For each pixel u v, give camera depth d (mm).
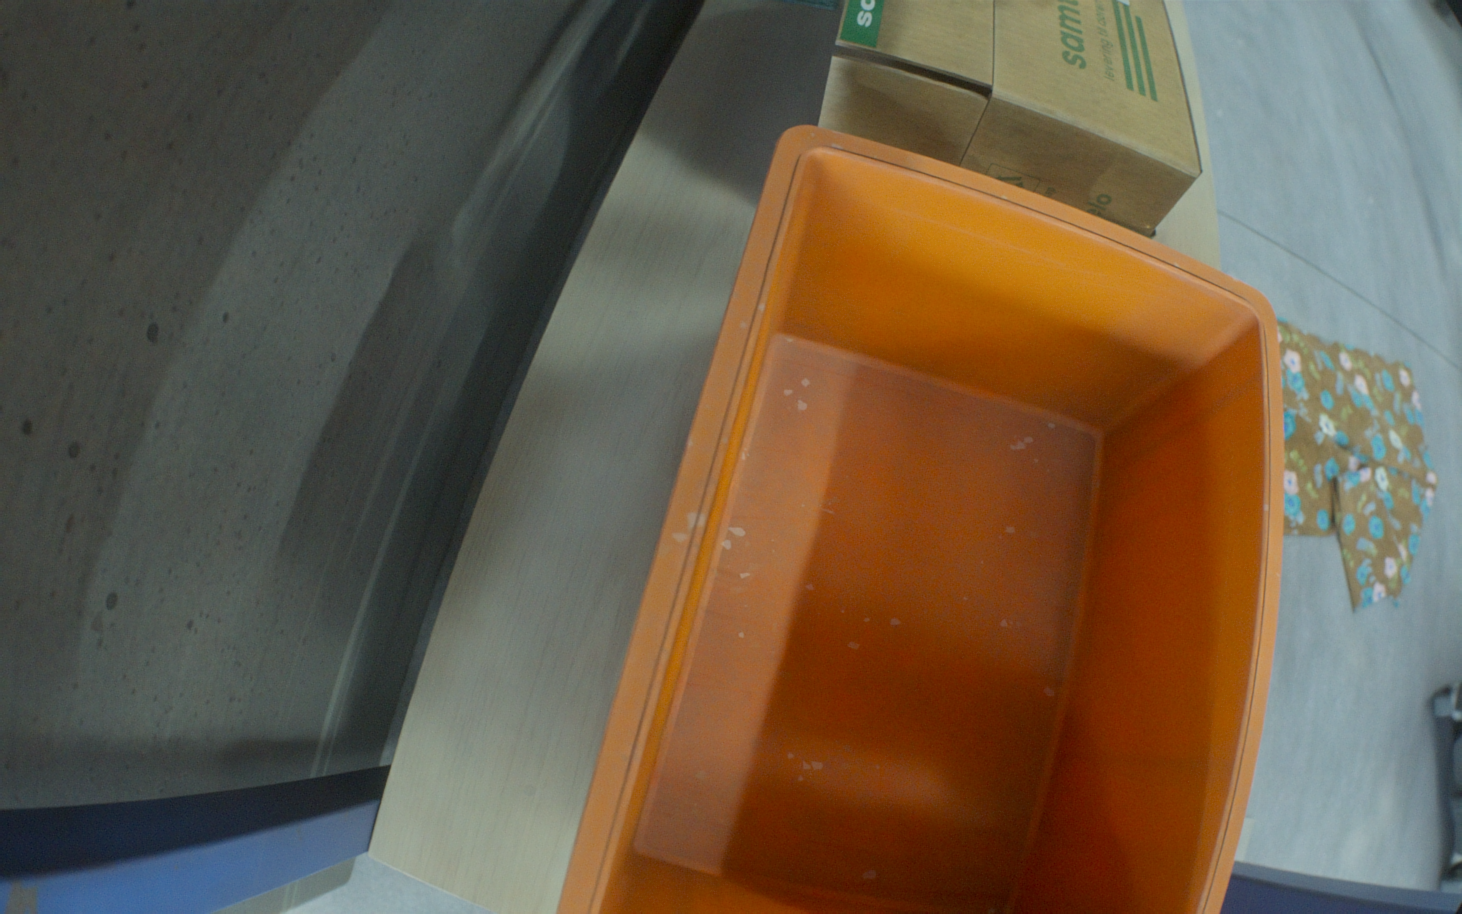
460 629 497
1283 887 399
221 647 360
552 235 731
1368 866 615
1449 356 849
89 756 246
